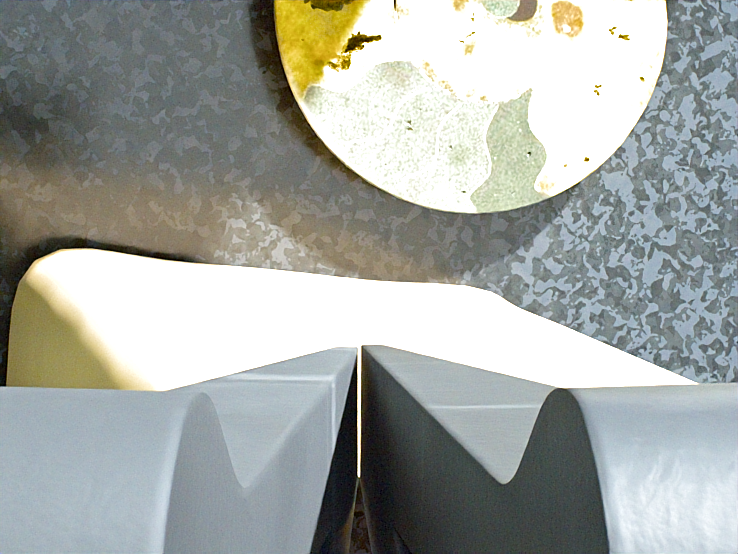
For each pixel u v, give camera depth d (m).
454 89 0.338
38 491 0.074
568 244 0.358
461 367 0.134
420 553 0.120
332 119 0.333
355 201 0.347
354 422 0.146
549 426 0.083
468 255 0.354
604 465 0.075
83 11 0.331
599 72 0.345
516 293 0.357
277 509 0.104
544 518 0.084
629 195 0.360
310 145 0.344
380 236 0.349
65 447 0.075
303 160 0.344
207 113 0.338
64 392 0.079
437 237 0.352
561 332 0.303
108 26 0.332
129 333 0.253
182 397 0.078
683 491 0.074
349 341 0.272
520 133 0.342
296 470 0.112
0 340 0.334
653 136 0.360
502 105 0.341
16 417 0.077
